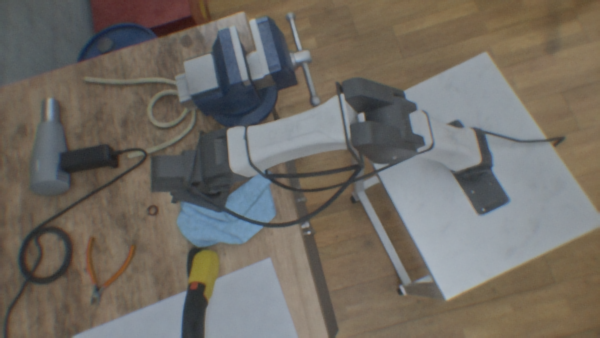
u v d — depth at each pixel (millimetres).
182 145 1003
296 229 912
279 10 2125
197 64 896
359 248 1759
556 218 849
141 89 1060
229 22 1077
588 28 1879
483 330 1614
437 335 1631
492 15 1959
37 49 1394
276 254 903
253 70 907
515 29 1925
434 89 958
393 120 582
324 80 1987
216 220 916
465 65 963
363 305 1697
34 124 1075
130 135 1029
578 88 1813
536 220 853
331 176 1858
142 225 962
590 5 1906
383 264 1729
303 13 2101
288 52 892
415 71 1936
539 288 1626
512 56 1892
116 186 998
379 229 1568
